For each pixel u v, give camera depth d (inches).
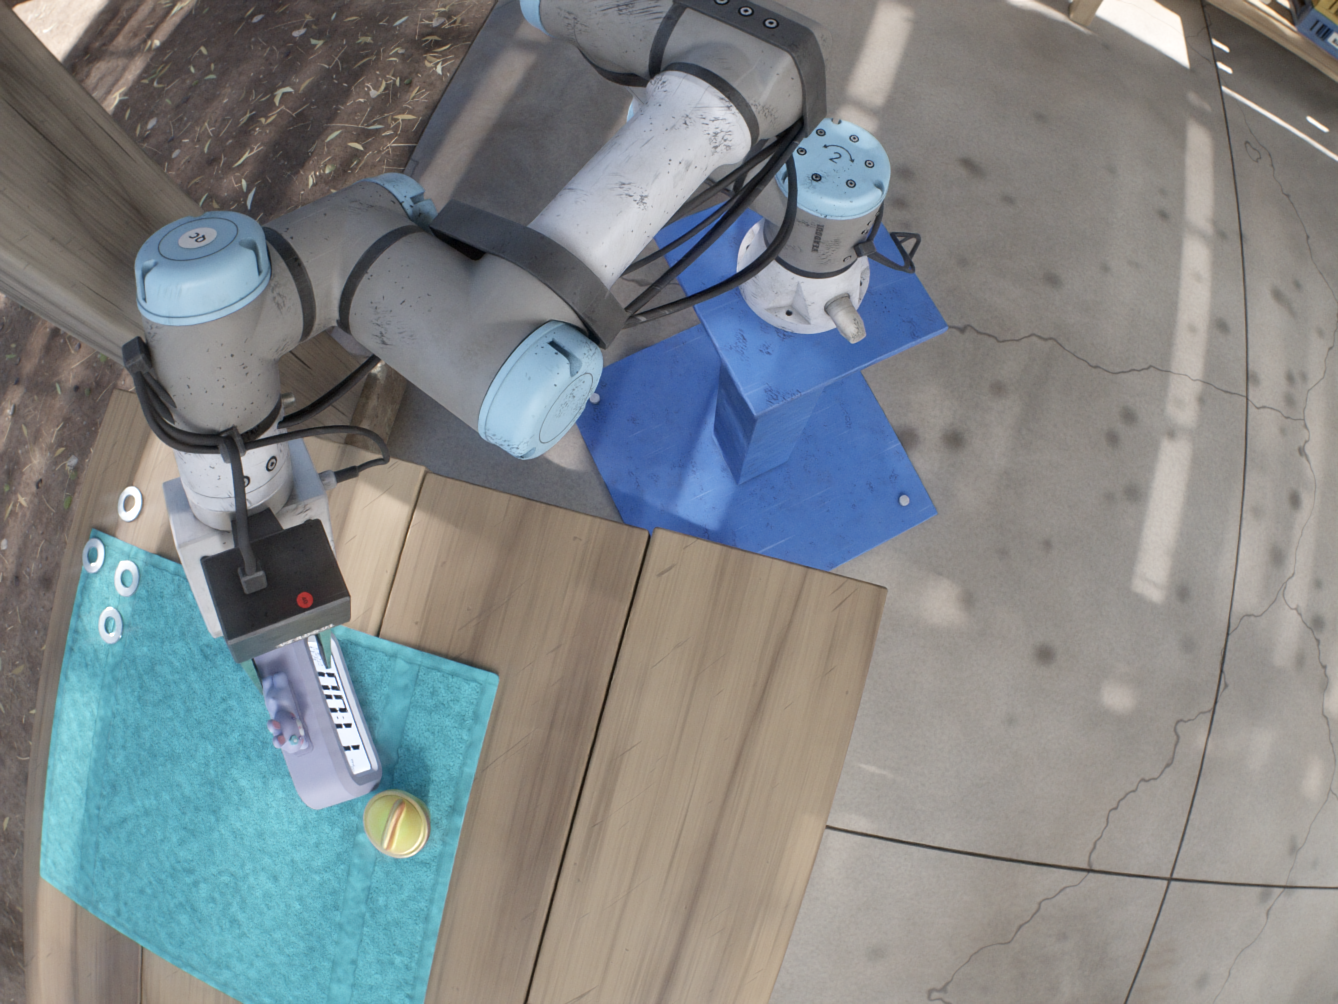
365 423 52.31
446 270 12.92
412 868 22.08
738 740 22.89
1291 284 59.55
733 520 55.36
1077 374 57.65
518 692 23.13
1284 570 55.12
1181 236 59.99
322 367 45.84
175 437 11.66
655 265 58.91
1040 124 61.61
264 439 13.05
